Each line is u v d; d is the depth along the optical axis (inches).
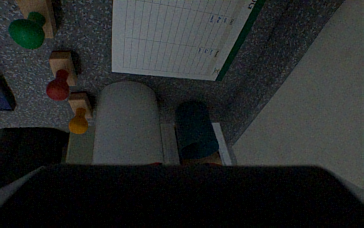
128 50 10.40
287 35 10.47
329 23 8.78
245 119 14.55
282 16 10.73
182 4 8.97
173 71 12.00
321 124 9.48
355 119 7.80
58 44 10.08
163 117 16.66
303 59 10.47
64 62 10.12
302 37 9.48
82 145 56.27
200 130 13.80
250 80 13.90
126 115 11.28
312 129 10.01
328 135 9.08
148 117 11.87
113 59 10.69
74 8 8.81
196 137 13.47
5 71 10.69
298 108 10.92
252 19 10.08
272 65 11.73
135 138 10.56
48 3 7.86
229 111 16.84
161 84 13.59
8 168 53.22
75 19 9.24
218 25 10.09
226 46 11.19
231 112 16.52
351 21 7.92
